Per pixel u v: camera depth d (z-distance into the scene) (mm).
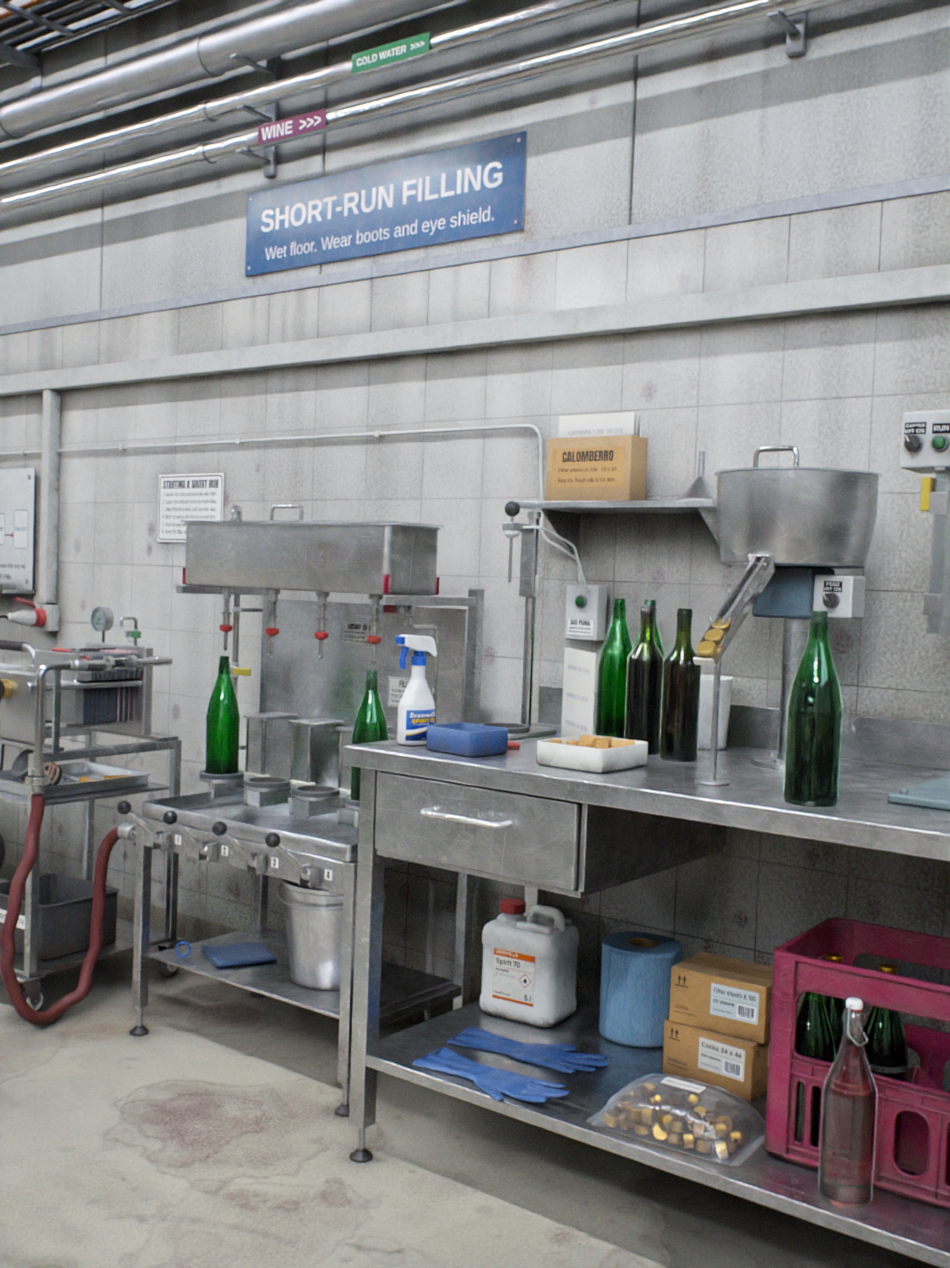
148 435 4013
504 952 2785
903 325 2570
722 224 2805
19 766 3388
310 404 3581
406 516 3373
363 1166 2556
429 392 3319
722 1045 2427
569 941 2784
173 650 3954
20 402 4431
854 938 2355
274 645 3480
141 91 3827
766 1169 2115
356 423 3476
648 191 2919
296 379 3613
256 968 3158
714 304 2768
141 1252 2203
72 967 3753
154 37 3968
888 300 2538
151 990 3574
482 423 3216
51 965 3362
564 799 2223
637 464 2825
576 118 3034
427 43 3143
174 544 3944
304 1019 3387
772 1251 2286
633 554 2956
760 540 2324
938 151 2523
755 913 2783
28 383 4316
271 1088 2926
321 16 3330
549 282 3087
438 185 3282
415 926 3373
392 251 3384
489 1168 2567
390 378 3400
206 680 3863
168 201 3939
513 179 3139
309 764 3242
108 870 4168
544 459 3103
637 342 2942
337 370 3516
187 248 3888
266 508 3695
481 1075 2446
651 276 2917
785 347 2723
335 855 2797
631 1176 2556
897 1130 2117
